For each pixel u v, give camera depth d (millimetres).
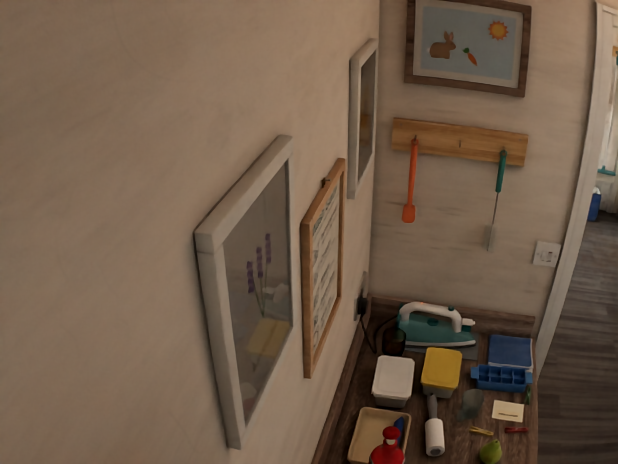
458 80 1416
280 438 934
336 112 1030
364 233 1609
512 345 1732
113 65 339
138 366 426
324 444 1324
